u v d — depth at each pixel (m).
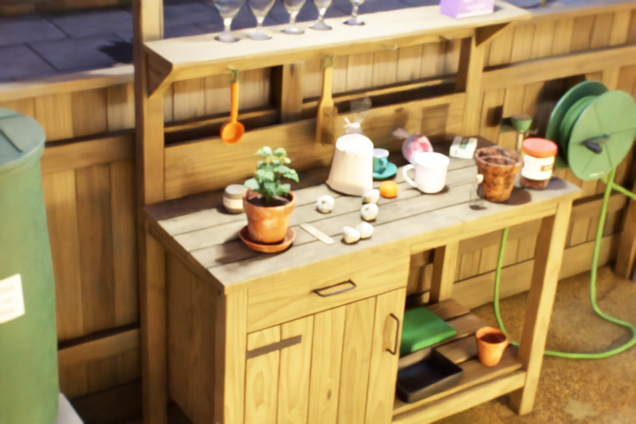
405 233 2.825
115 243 3.050
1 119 2.414
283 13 7.700
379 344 2.966
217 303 2.618
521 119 3.600
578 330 4.028
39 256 2.395
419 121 3.336
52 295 2.502
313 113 3.208
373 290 2.856
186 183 2.930
